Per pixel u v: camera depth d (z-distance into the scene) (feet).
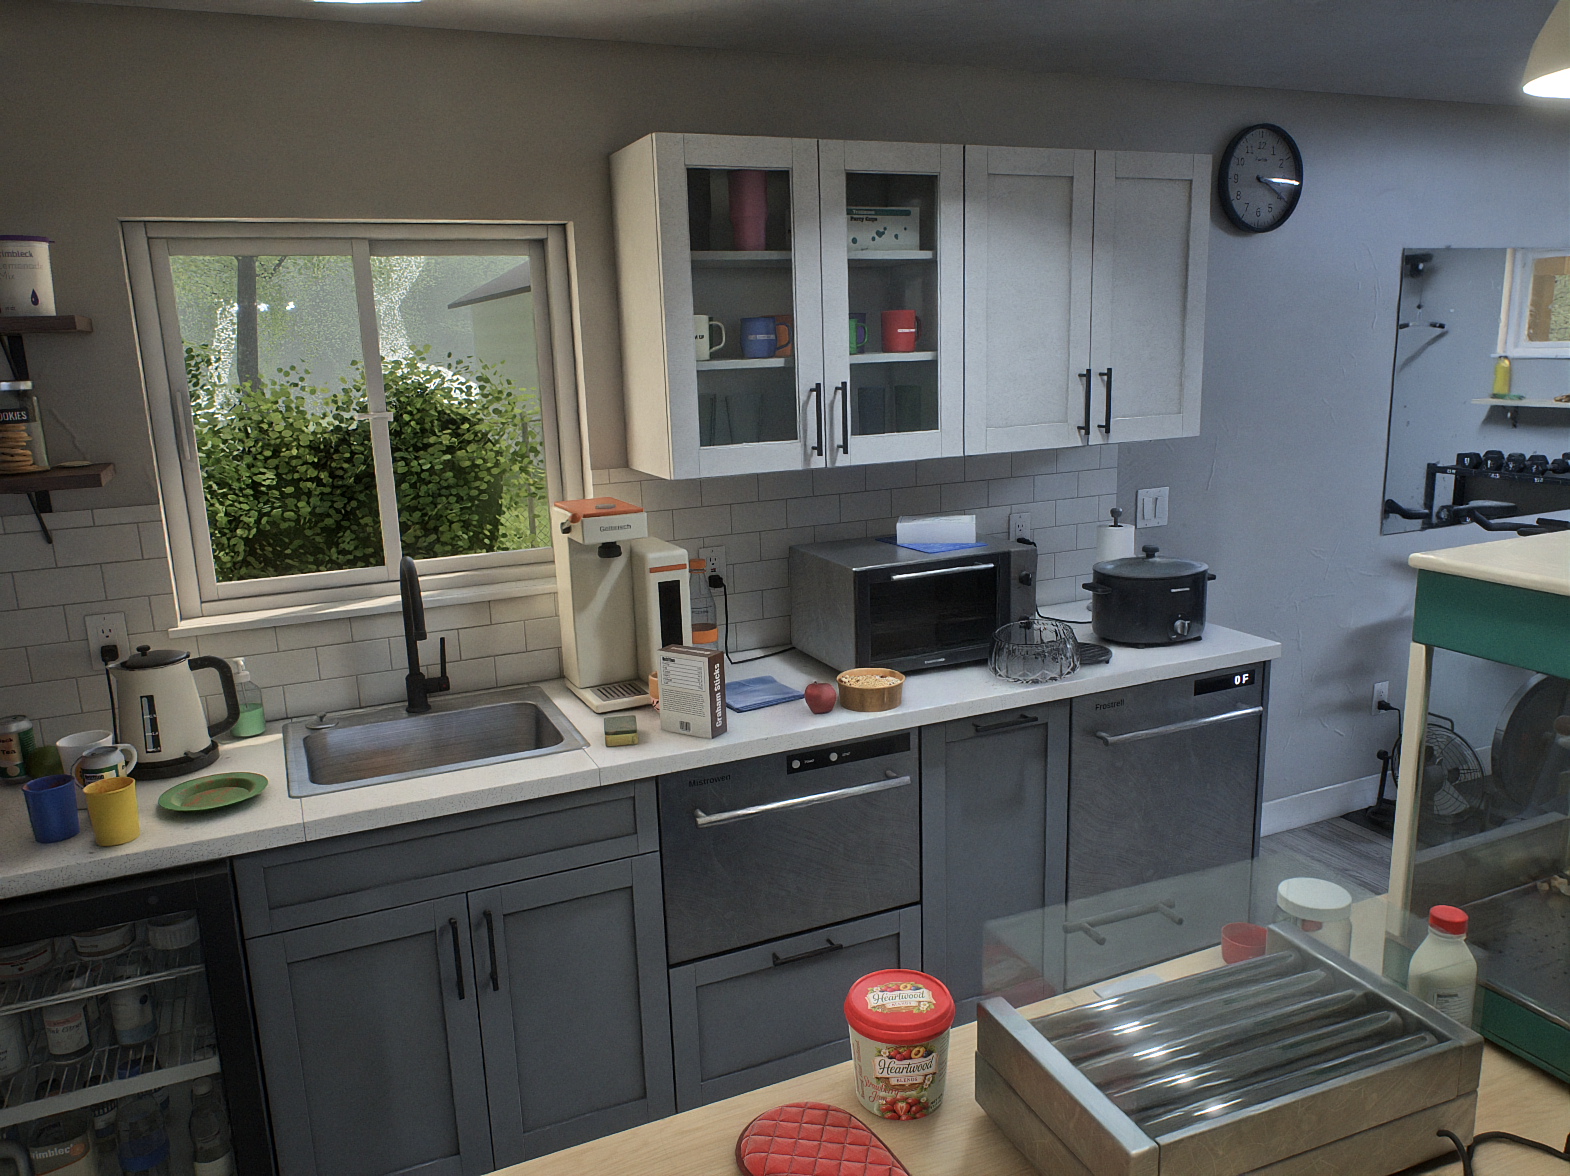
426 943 7.096
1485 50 9.698
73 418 7.508
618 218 8.541
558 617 9.063
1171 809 9.447
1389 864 12.079
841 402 8.551
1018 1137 3.659
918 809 8.404
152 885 6.161
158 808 6.793
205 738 7.494
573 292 8.799
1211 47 9.269
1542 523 12.086
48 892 6.142
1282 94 11.050
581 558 8.348
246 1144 6.616
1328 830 12.926
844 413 8.432
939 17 8.110
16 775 7.228
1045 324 9.186
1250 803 9.815
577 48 8.353
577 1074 7.694
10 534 7.463
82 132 7.242
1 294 6.763
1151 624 9.380
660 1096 7.960
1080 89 10.130
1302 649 12.582
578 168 8.513
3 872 6.012
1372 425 12.379
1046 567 10.922
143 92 7.333
